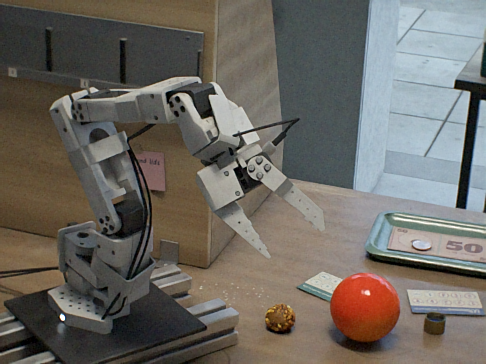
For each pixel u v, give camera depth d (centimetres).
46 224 148.9
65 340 118.5
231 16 135.4
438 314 132.8
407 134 435.8
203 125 102.9
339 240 152.3
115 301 117.7
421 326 133.1
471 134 279.3
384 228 154.1
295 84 350.7
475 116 277.3
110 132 117.0
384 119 384.8
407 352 127.9
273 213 159.0
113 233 116.7
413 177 399.1
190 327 121.9
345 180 357.5
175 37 132.2
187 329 121.5
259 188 159.1
